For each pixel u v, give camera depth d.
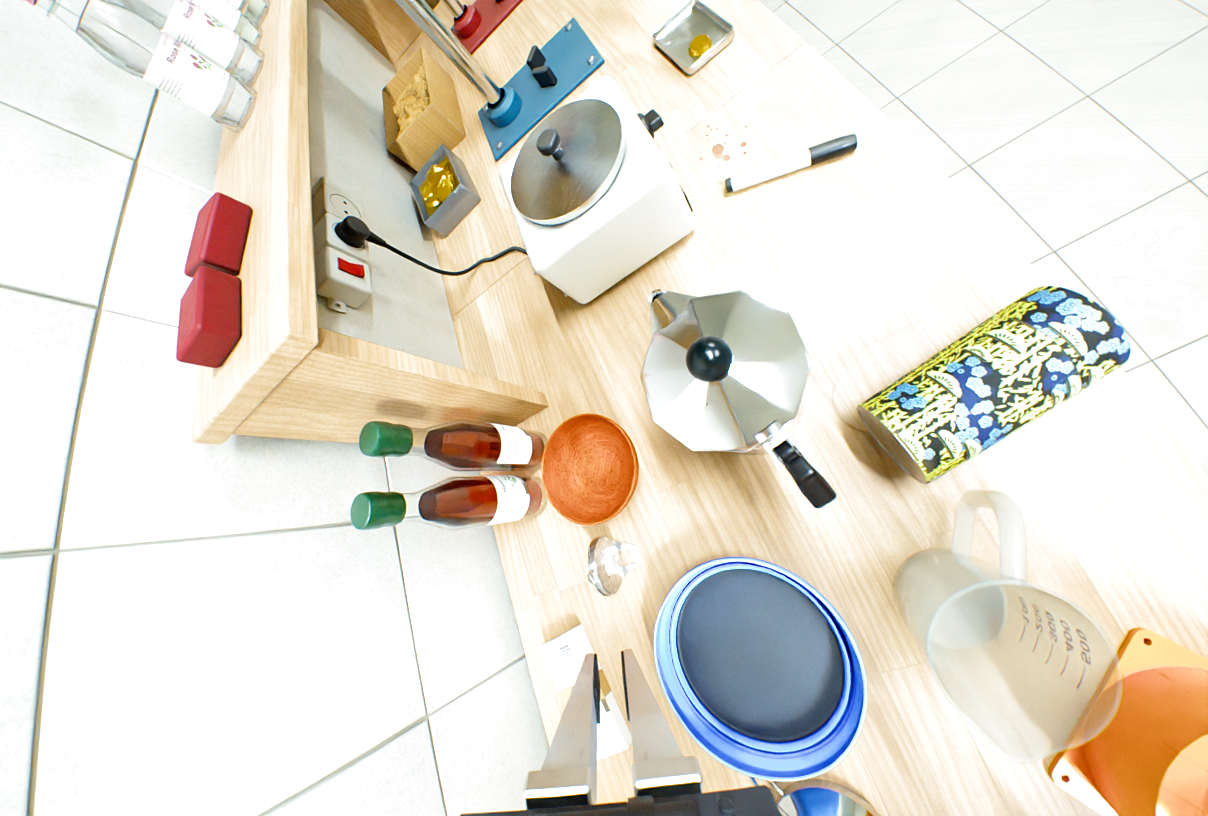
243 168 0.362
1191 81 0.790
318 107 0.614
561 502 0.439
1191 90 0.789
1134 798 0.189
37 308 0.265
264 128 0.352
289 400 0.312
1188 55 0.797
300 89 0.358
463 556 0.496
